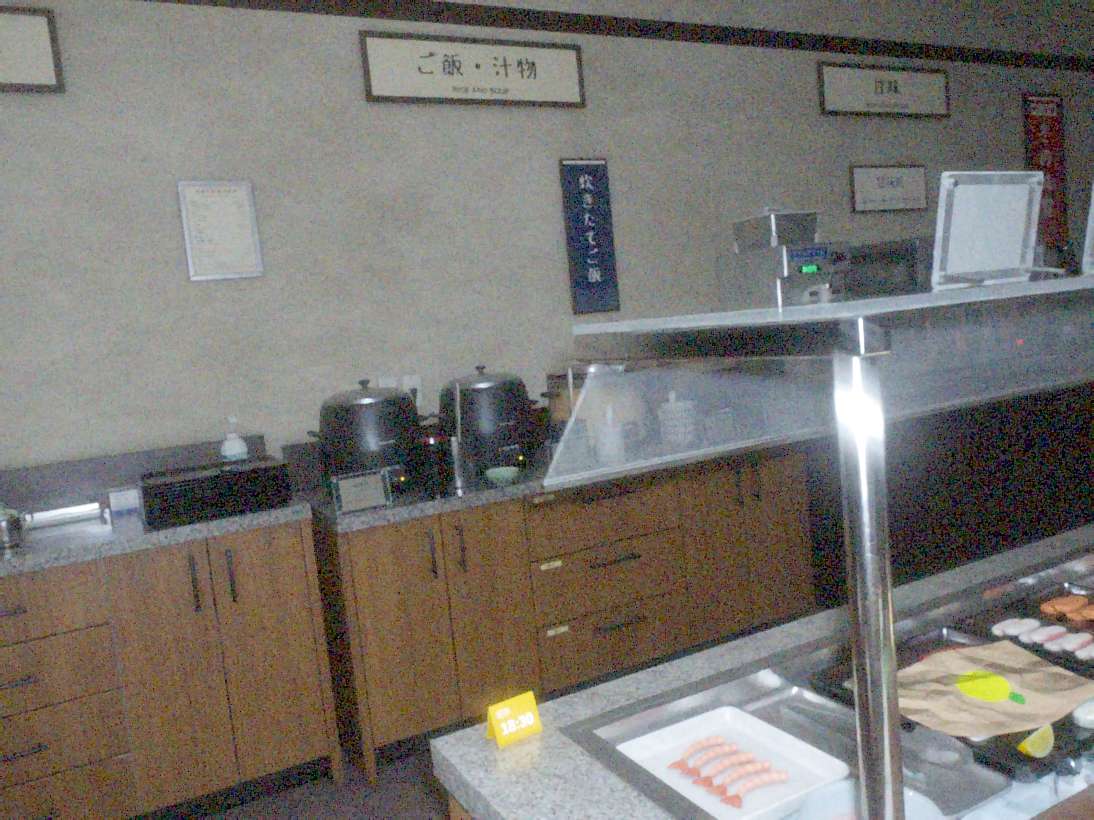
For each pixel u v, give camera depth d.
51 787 2.239
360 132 3.124
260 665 2.471
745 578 3.230
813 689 1.076
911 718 0.957
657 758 0.955
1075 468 4.168
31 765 2.216
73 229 2.717
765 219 3.547
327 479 2.833
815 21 4.109
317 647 2.545
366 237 3.150
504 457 2.948
